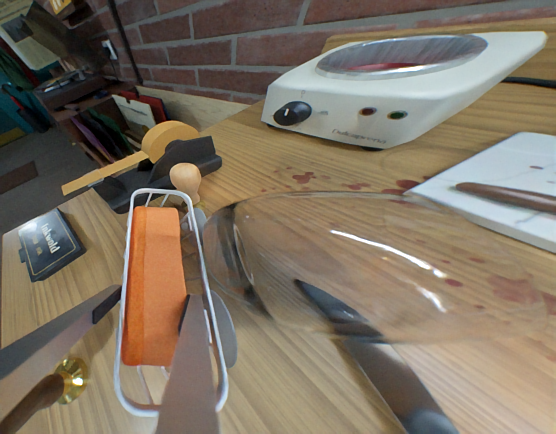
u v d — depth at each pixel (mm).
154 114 757
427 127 160
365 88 157
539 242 111
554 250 108
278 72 384
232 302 137
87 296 171
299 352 111
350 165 186
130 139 953
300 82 194
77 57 1294
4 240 258
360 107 165
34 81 2348
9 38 1151
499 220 118
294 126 224
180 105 713
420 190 143
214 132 291
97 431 113
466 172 142
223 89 523
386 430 87
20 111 2656
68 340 76
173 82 672
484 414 83
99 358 137
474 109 189
